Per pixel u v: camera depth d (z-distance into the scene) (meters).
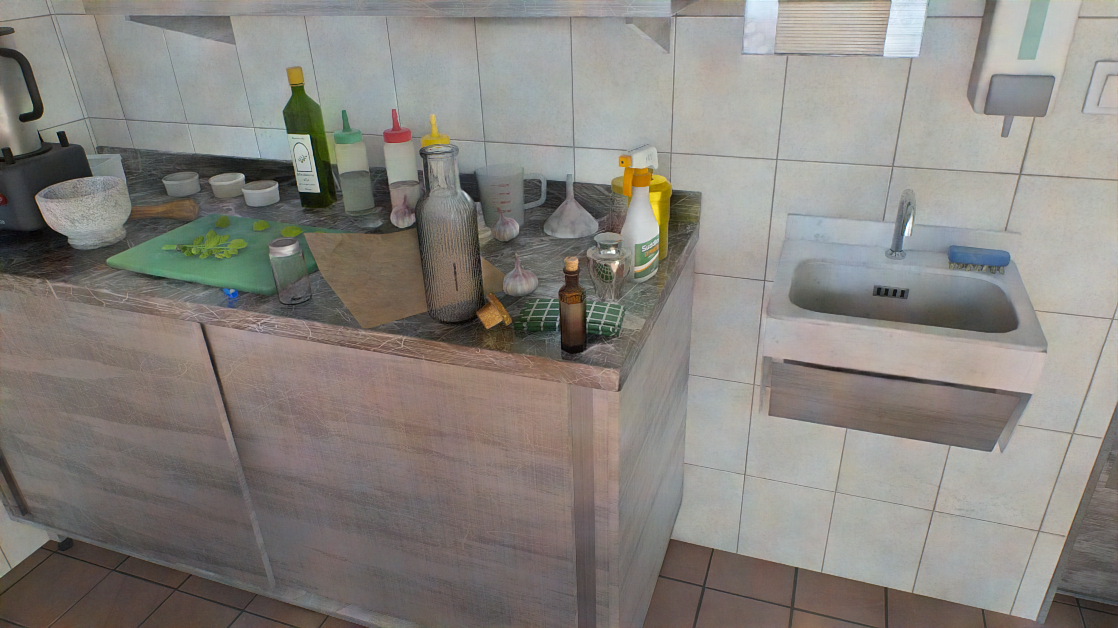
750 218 1.505
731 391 1.701
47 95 1.880
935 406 1.209
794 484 1.758
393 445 1.339
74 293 1.378
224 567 1.674
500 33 1.508
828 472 1.710
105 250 1.508
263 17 1.675
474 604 1.465
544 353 1.090
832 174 1.413
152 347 1.410
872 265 1.376
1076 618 1.704
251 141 1.843
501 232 1.445
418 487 1.367
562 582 1.350
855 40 1.195
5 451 1.772
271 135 1.814
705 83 1.417
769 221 1.495
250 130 1.829
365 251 1.447
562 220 1.482
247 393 1.411
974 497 1.614
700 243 1.565
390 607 1.566
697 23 1.374
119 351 1.450
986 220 1.359
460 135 1.641
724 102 1.421
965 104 1.287
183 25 1.584
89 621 1.798
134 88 1.893
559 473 1.233
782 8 1.210
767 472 1.766
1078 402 1.449
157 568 1.941
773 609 1.757
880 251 1.415
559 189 1.598
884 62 1.300
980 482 1.594
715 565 1.882
